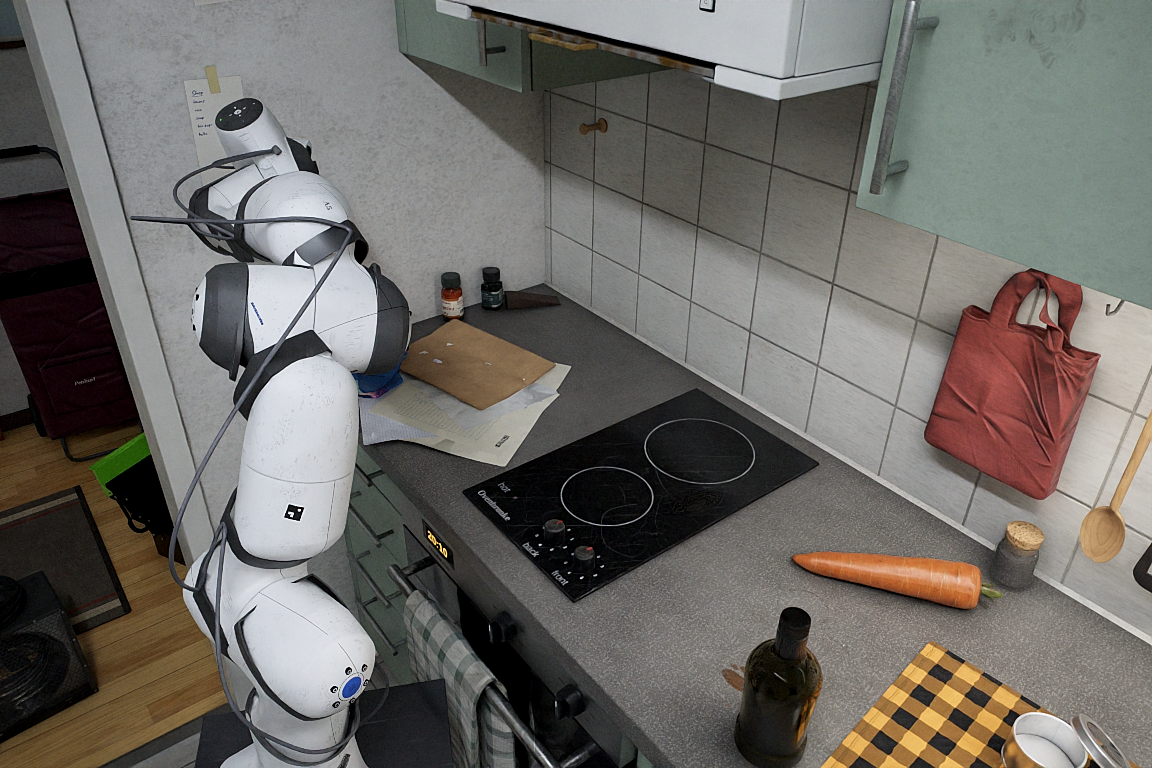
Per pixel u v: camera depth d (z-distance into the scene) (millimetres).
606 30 877
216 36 1348
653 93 1509
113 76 1284
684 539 1241
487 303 1860
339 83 1501
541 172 1856
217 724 1183
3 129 2648
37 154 2733
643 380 1626
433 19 1410
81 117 1264
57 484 2769
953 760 941
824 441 1441
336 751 979
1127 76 635
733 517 1290
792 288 1392
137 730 1993
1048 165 701
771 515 1295
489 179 1781
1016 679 1037
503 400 1556
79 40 1238
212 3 1325
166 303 1479
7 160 2689
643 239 1659
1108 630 1105
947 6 727
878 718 987
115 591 2363
